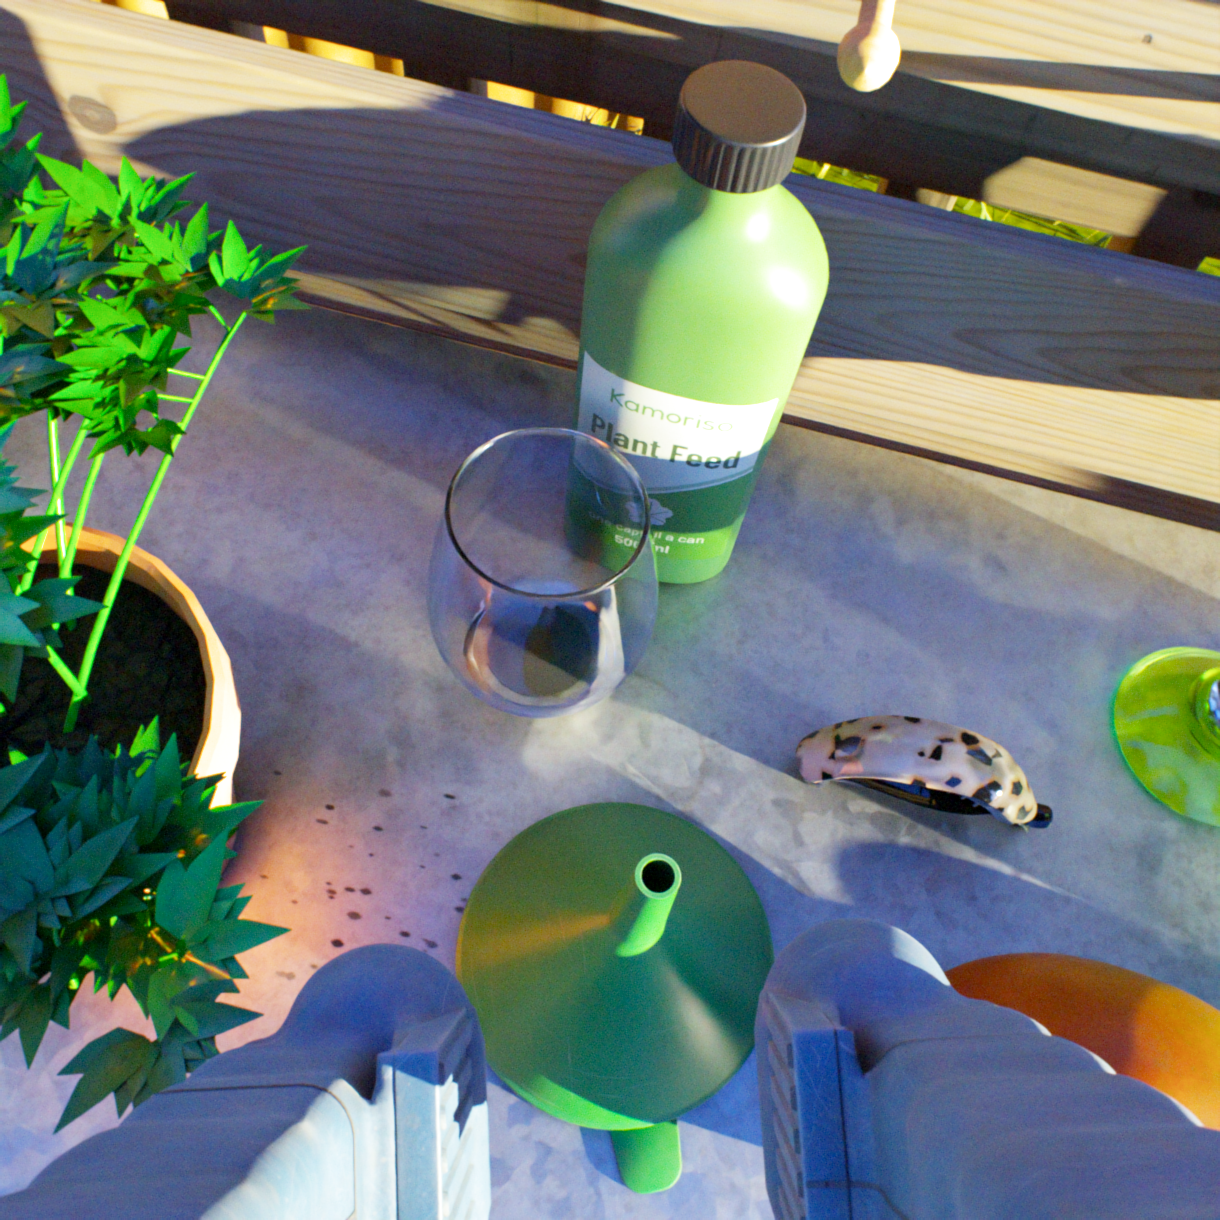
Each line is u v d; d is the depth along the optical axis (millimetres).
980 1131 103
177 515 459
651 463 389
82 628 327
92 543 323
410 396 498
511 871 385
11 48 446
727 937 364
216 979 195
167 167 484
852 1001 153
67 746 311
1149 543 498
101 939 204
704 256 306
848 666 456
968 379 480
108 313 261
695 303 316
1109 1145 93
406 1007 156
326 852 402
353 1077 143
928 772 387
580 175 433
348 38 472
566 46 451
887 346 474
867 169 467
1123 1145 93
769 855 416
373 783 415
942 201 480
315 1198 112
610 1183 361
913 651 462
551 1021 349
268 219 497
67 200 244
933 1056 128
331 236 497
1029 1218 84
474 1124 163
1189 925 418
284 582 450
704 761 431
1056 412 485
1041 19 339
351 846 404
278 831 404
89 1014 370
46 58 447
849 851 420
